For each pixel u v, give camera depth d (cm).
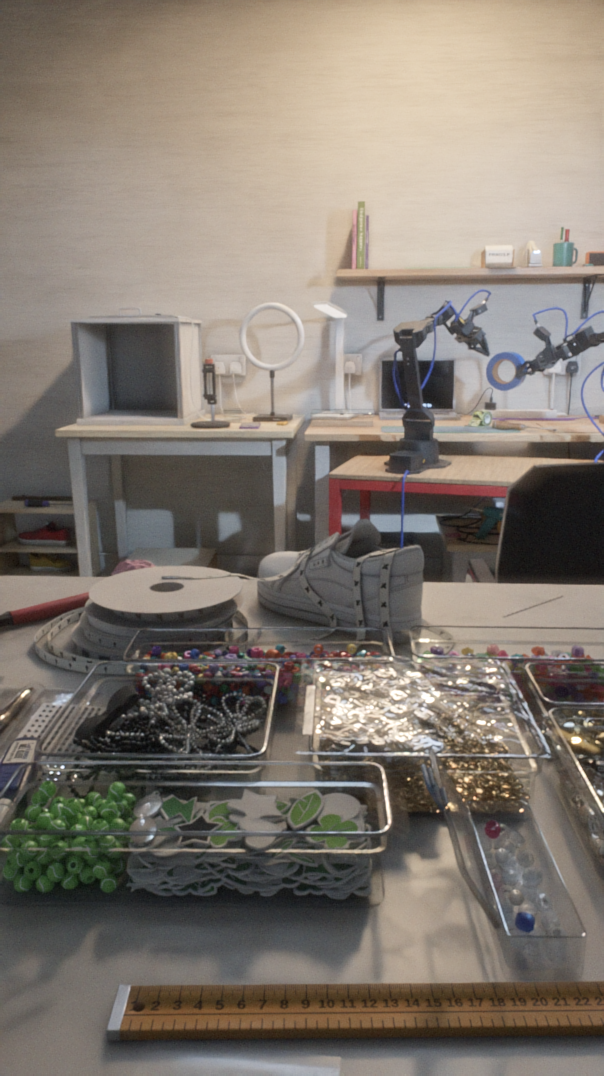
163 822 47.3
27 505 343.9
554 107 312.4
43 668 77.2
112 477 351.3
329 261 332.7
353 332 339.0
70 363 351.1
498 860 46.0
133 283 340.7
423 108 315.9
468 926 43.2
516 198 321.5
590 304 329.4
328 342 340.8
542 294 329.8
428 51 310.8
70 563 360.7
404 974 40.0
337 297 336.0
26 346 350.7
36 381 354.2
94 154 329.0
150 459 359.2
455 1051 35.7
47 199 334.8
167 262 337.5
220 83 319.0
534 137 315.6
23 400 356.7
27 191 334.6
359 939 42.3
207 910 44.5
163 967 40.5
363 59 313.1
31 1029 36.9
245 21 312.9
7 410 358.4
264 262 334.7
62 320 346.7
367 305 335.9
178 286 339.6
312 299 336.9
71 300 344.3
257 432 289.1
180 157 326.9
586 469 142.4
